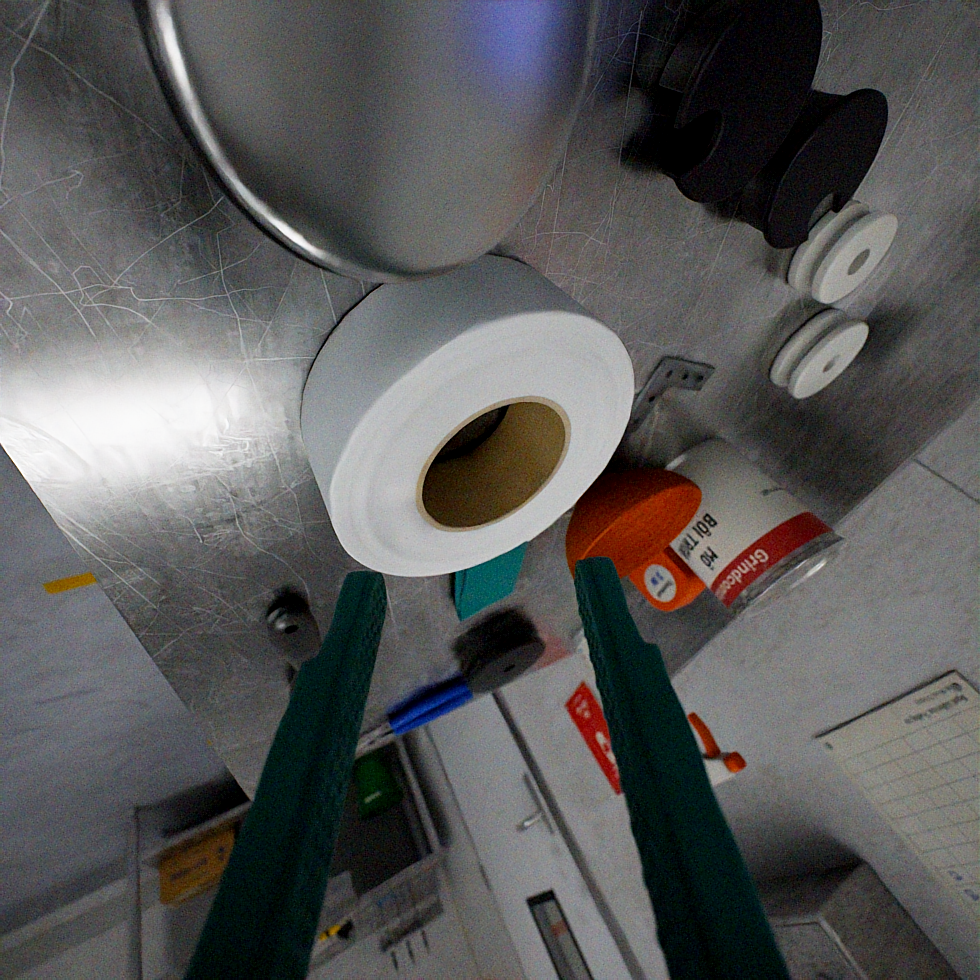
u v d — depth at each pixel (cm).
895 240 34.2
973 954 51.3
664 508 40.6
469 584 38.8
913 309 37.7
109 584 23.0
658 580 55.7
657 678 10.9
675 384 33.1
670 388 34.0
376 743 60.3
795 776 65.9
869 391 41.4
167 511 21.6
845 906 55.8
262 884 8.2
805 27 17.0
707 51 16.2
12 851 219.9
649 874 8.6
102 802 227.0
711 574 39.9
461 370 16.7
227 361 18.2
